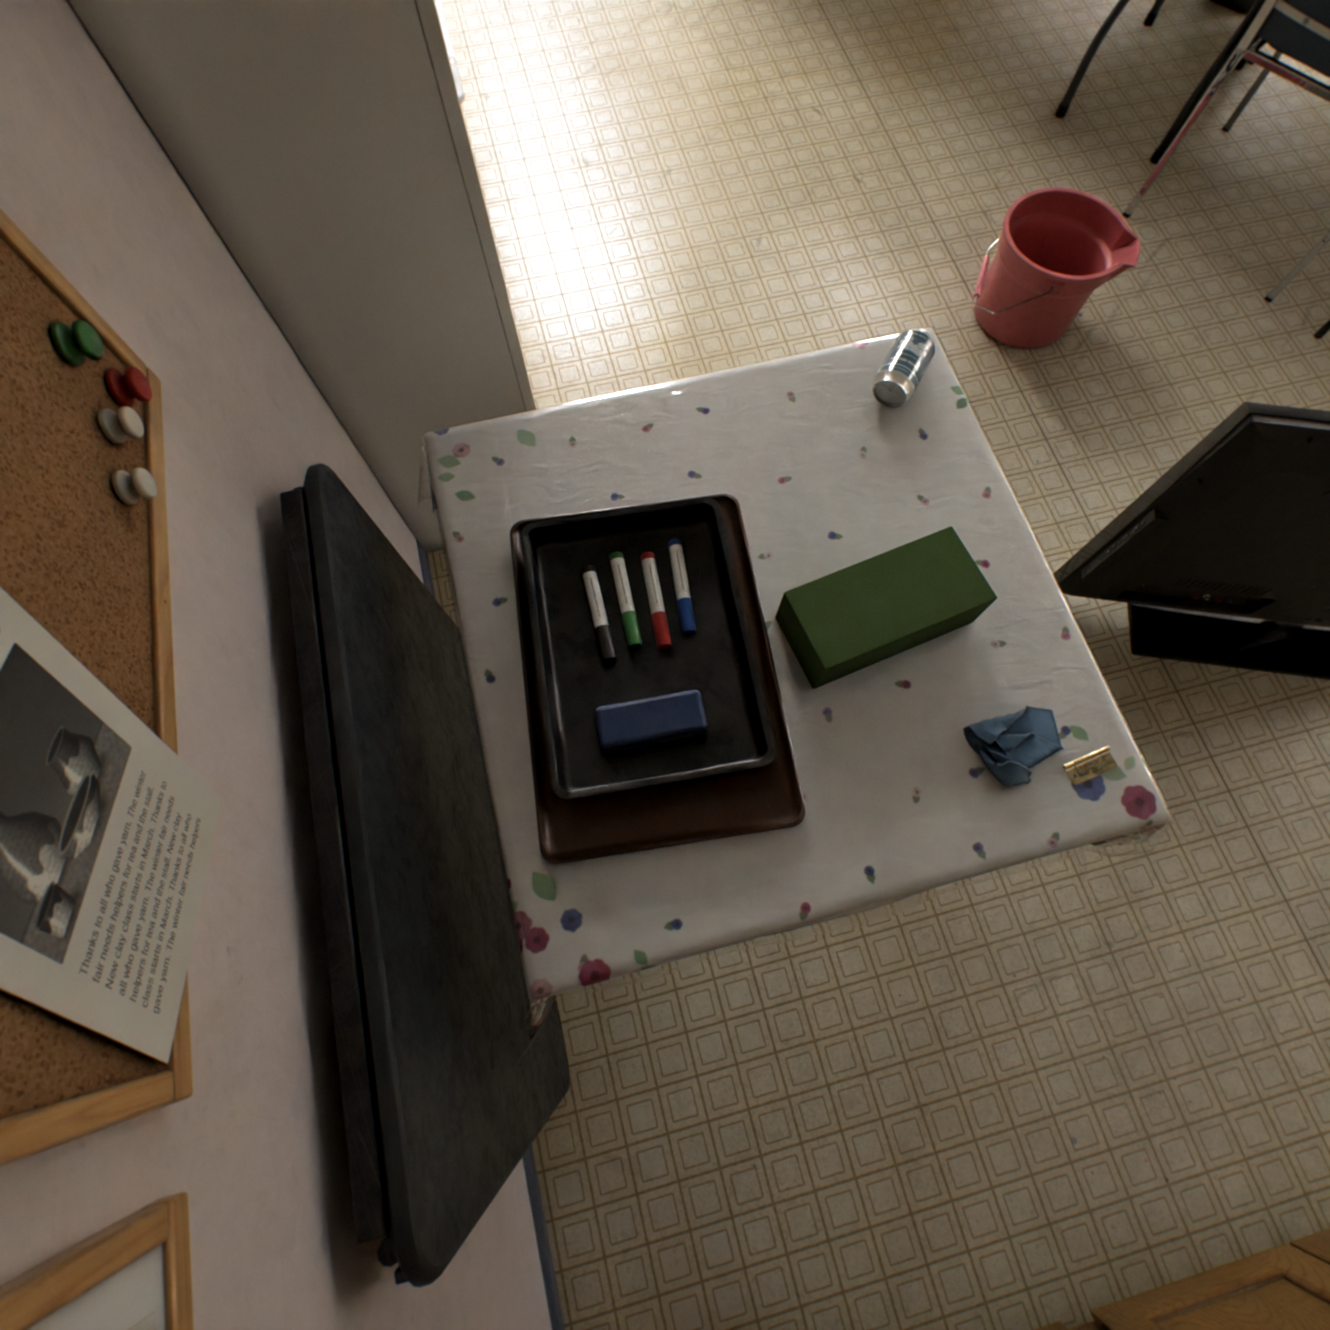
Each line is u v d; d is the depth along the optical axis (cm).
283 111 85.9
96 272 65.9
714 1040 145.0
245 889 65.1
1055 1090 142.4
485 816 126.9
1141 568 149.3
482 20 247.7
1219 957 150.5
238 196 93.3
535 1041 121.2
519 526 98.1
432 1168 69.8
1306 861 157.0
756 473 102.6
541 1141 139.2
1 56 59.8
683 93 236.1
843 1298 131.3
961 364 200.6
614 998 147.5
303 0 77.0
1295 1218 135.6
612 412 105.9
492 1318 98.6
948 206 220.2
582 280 209.9
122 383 60.5
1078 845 86.2
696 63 241.0
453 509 100.5
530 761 88.9
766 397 106.9
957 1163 138.3
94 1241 38.9
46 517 49.3
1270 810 160.6
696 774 83.3
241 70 81.2
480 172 224.0
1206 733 166.3
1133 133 230.9
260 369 100.5
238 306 98.2
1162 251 214.6
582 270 211.1
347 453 133.7
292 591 83.1
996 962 150.0
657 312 206.1
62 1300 36.0
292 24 78.7
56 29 69.4
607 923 82.8
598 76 238.7
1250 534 133.6
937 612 87.1
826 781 88.3
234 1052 57.8
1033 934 151.9
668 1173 137.5
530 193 221.2
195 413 78.2
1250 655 171.3
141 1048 44.9
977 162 226.4
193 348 81.6
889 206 220.0
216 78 81.3
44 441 51.0
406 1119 67.0
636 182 222.9
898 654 93.7
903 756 89.3
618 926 82.7
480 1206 79.3
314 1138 66.1
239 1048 58.5
